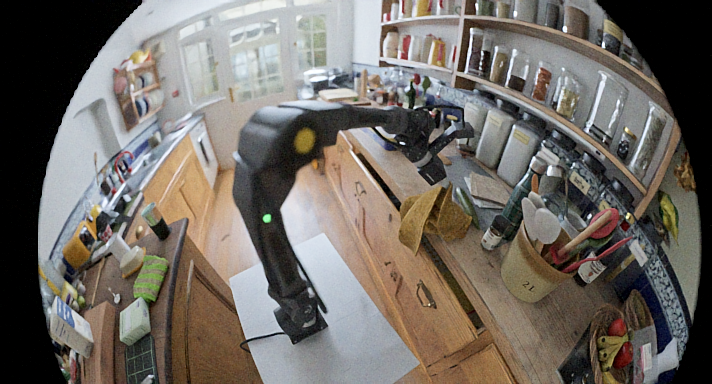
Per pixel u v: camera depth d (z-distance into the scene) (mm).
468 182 747
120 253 455
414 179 752
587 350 298
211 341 645
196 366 480
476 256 537
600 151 338
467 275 500
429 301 670
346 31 1749
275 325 464
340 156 1375
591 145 365
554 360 339
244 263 1543
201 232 1629
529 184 434
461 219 592
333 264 583
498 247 560
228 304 921
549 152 536
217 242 1669
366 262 1551
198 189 1709
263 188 175
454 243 564
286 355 421
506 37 516
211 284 789
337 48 1901
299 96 2052
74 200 367
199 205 1688
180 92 1419
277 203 217
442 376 824
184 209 1383
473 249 553
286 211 1928
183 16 619
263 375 385
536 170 402
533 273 381
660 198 172
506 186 778
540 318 415
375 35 1434
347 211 1753
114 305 363
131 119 903
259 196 194
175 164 1243
